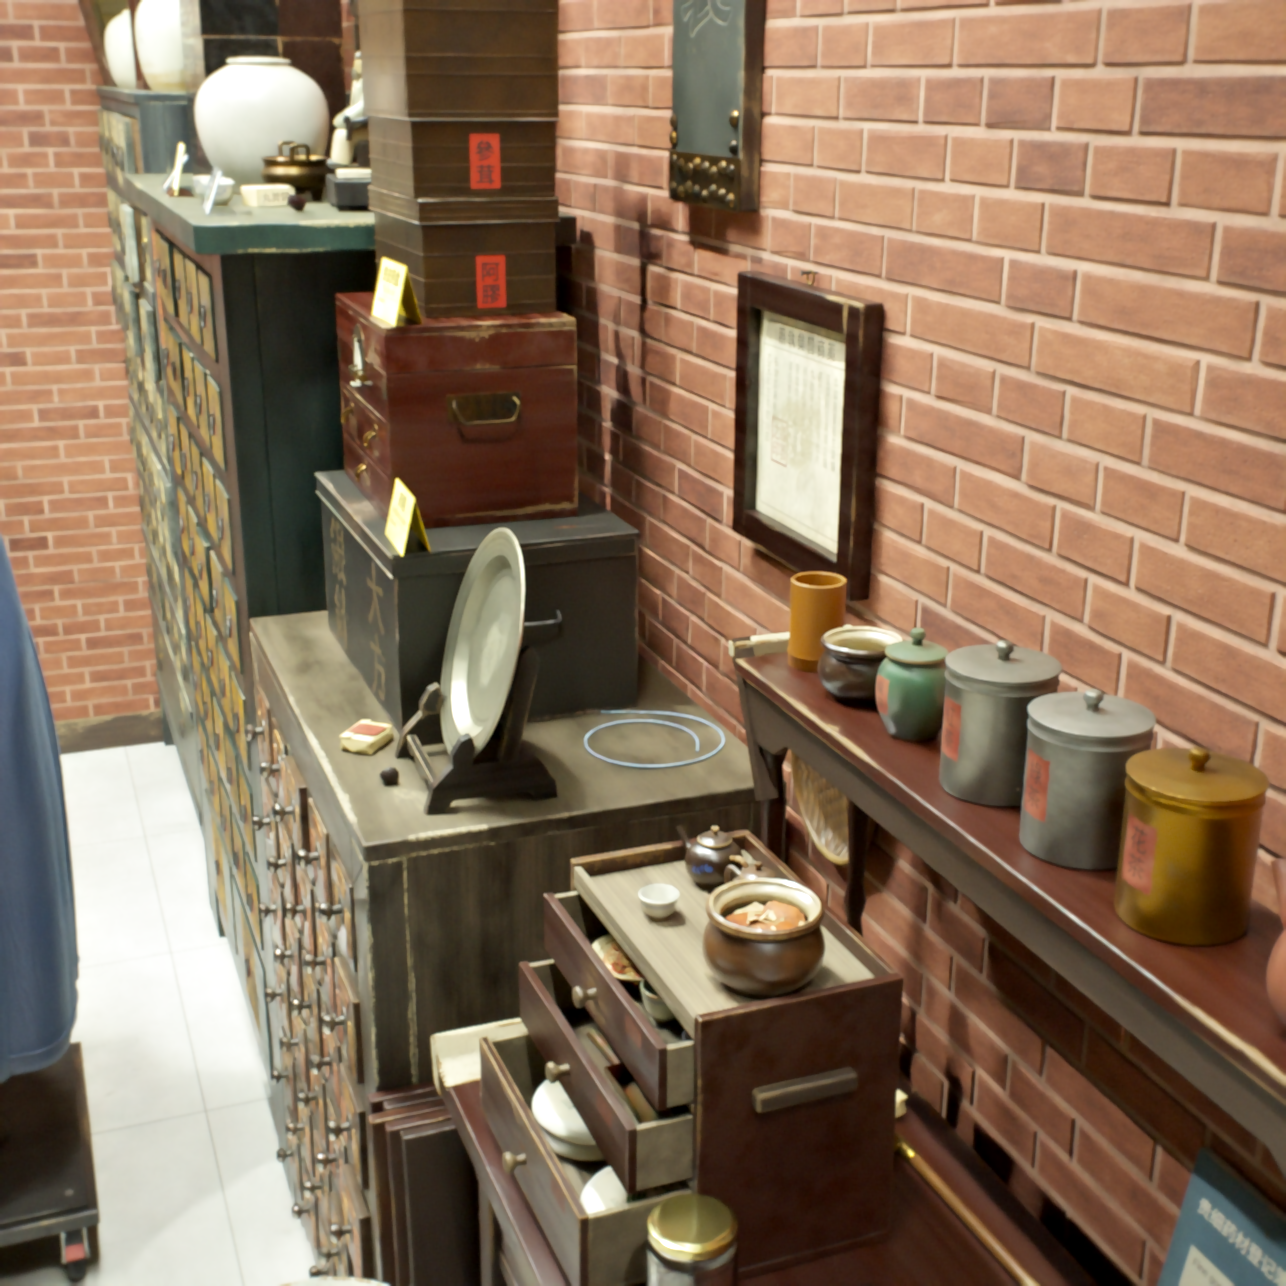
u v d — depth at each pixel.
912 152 1.517
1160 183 1.203
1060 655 1.384
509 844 1.774
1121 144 1.240
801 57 1.699
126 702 4.525
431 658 1.970
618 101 2.197
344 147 2.354
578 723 2.039
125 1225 2.679
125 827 4.079
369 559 2.046
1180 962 1.066
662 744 1.976
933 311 1.512
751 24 1.764
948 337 1.493
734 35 1.784
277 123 2.582
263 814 2.523
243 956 3.030
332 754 1.942
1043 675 1.265
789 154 1.748
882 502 1.641
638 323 2.217
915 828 1.322
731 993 1.353
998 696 1.258
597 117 2.278
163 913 3.663
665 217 2.087
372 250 2.334
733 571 2.015
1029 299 1.369
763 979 1.319
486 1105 1.557
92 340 4.216
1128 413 1.265
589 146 2.325
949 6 1.438
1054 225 1.327
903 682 1.393
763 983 1.321
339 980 1.910
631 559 2.026
